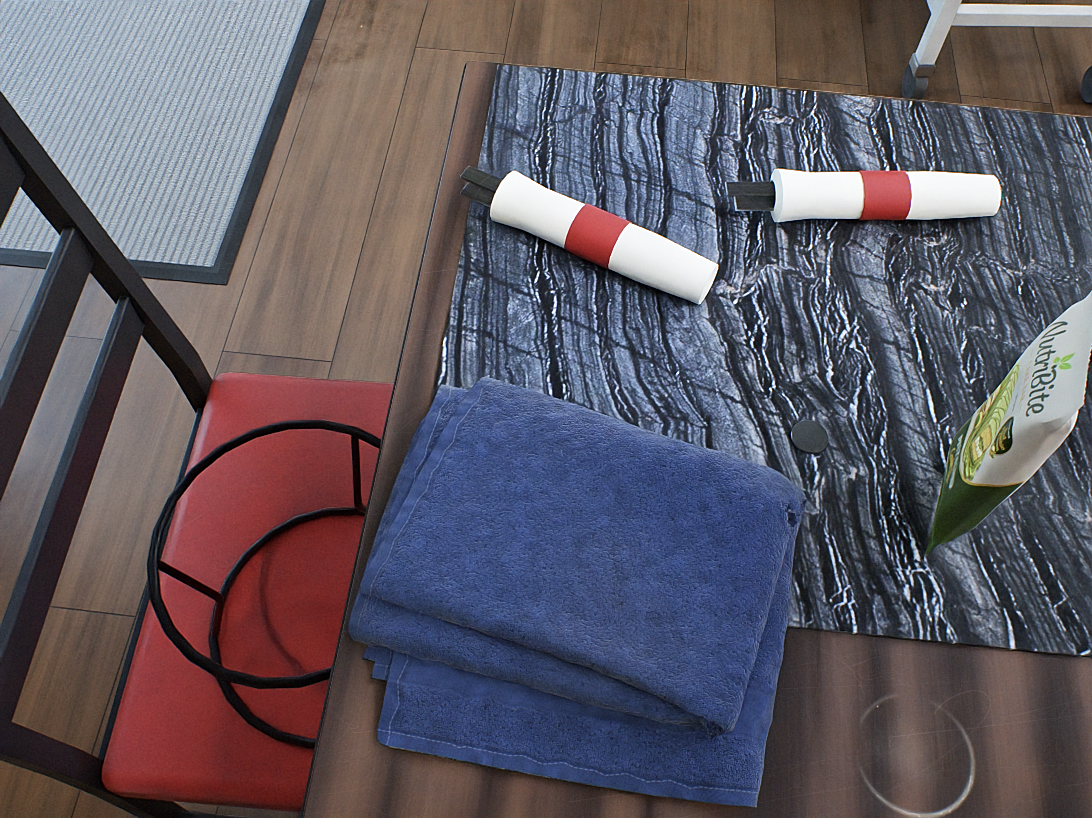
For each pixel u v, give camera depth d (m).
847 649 0.562
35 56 1.892
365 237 1.679
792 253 0.707
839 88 1.887
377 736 0.529
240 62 1.888
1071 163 0.758
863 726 0.539
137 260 1.637
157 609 0.666
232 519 0.895
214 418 0.948
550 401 0.614
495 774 0.524
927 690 0.550
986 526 0.599
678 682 0.513
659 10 1.997
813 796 0.520
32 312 0.721
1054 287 0.695
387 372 1.539
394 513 0.573
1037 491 0.612
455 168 0.749
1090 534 0.597
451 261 0.702
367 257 1.656
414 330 0.671
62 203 0.743
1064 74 1.921
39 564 0.723
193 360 0.947
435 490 0.572
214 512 0.898
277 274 1.635
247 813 1.206
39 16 1.954
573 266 0.698
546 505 0.568
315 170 1.757
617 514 0.566
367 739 0.532
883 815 0.516
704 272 0.658
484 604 0.536
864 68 1.918
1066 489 0.613
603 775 0.520
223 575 0.867
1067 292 0.693
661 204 0.729
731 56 1.929
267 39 1.923
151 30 1.934
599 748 0.525
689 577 0.546
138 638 0.882
